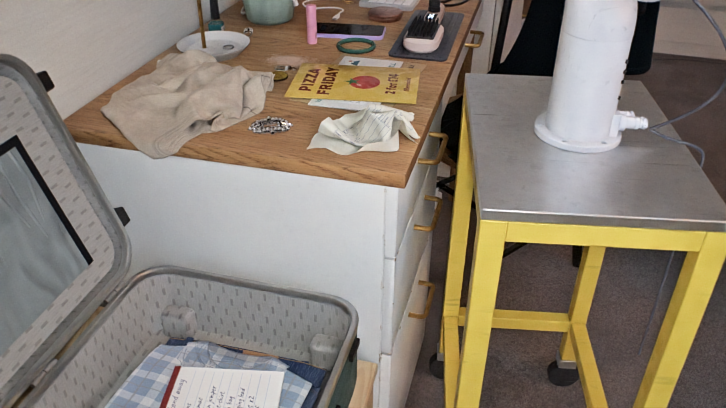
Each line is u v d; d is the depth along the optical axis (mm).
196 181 980
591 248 1311
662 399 953
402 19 1416
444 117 1614
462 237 1324
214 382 863
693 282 834
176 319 1003
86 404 891
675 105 2870
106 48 1121
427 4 1511
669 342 892
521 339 1668
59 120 892
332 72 1143
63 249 892
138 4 1192
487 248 832
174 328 1014
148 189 1014
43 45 972
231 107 987
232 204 986
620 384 1542
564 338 1467
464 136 1202
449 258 1355
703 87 3044
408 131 934
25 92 881
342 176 893
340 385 846
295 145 932
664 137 955
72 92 1053
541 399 1506
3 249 807
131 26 1182
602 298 1799
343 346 853
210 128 964
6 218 817
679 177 868
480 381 963
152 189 1012
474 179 927
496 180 859
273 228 989
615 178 865
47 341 856
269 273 1041
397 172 871
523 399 1506
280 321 986
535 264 1925
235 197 977
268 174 939
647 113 1034
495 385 1541
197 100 983
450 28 1355
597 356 1618
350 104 1037
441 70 1171
